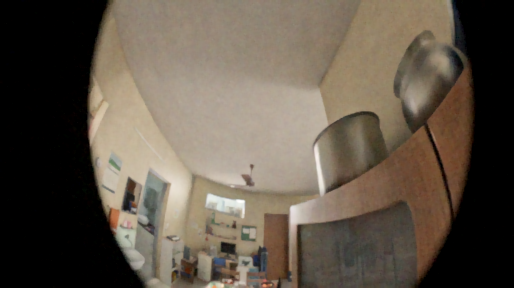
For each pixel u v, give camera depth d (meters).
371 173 0.159
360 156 0.257
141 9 0.422
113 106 0.508
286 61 0.892
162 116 1.333
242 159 2.076
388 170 0.129
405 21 0.280
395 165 0.119
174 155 2.184
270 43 0.800
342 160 0.283
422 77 0.121
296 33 0.753
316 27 0.718
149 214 1.663
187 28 0.659
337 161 0.294
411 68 0.153
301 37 0.770
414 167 0.088
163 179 1.786
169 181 1.913
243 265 2.336
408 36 0.276
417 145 0.090
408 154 0.102
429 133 0.082
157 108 1.215
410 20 0.255
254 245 3.082
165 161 1.800
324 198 0.264
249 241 3.097
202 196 3.330
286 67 0.925
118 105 0.595
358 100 0.564
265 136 1.556
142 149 1.106
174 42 0.704
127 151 0.760
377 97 0.443
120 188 0.516
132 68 0.734
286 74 0.967
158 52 0.720
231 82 1.009
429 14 0.161
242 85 1.034
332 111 0.784
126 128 0.758
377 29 0.445
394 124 0.342
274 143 1.670
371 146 0.258
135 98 0.919
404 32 0.294
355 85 0.597
